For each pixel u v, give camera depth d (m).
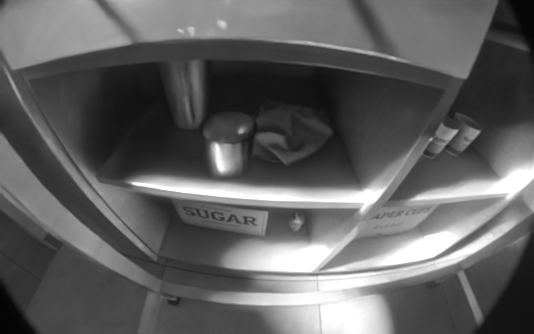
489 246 0.298
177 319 0.453
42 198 0.135
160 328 0.422
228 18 0.103
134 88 0.392
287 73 0.657
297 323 0.461
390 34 0.098
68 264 0.511
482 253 0.313
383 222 0.491
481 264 0.492
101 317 0.403
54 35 0.103
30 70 0.140
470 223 0.363
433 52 0.098
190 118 0.332
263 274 0.594
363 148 0.299
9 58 0.110
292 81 0.644
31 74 0.144
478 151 0.369
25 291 0.371
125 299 0.471
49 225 0.139
